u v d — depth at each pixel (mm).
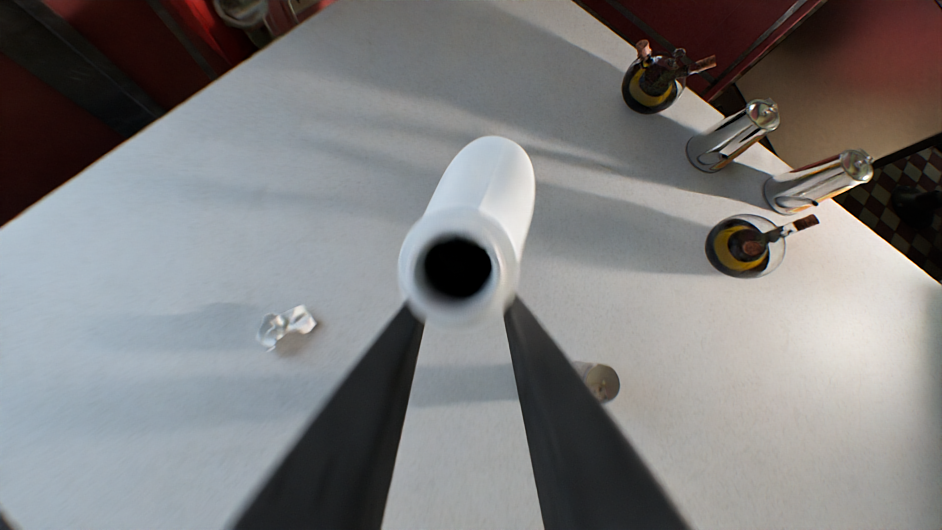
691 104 737
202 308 511
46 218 517
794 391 593
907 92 1096
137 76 826
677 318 602
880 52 1127
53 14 642
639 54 614
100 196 535
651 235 640
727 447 554
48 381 463
